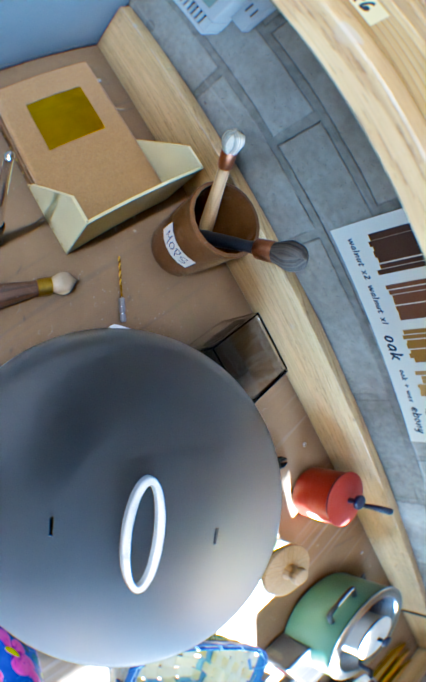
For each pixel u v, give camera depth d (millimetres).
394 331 409
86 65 377
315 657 445
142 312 440
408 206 127
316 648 449
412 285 361
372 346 447
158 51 369
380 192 329
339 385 495
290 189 401
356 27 101
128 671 277
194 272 452
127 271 432
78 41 377
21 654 224
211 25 289
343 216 375
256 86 341
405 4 105
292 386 567
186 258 405
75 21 323
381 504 573
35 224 368
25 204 361
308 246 431
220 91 374
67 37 351
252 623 490
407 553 601
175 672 391
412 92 114
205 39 333
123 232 432
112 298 420
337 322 466
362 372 482
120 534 222
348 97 115
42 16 272
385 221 342
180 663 401
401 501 567
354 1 98
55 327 379
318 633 462
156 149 413
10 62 326
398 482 547
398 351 420
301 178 382
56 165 360
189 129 413
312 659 451
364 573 660
